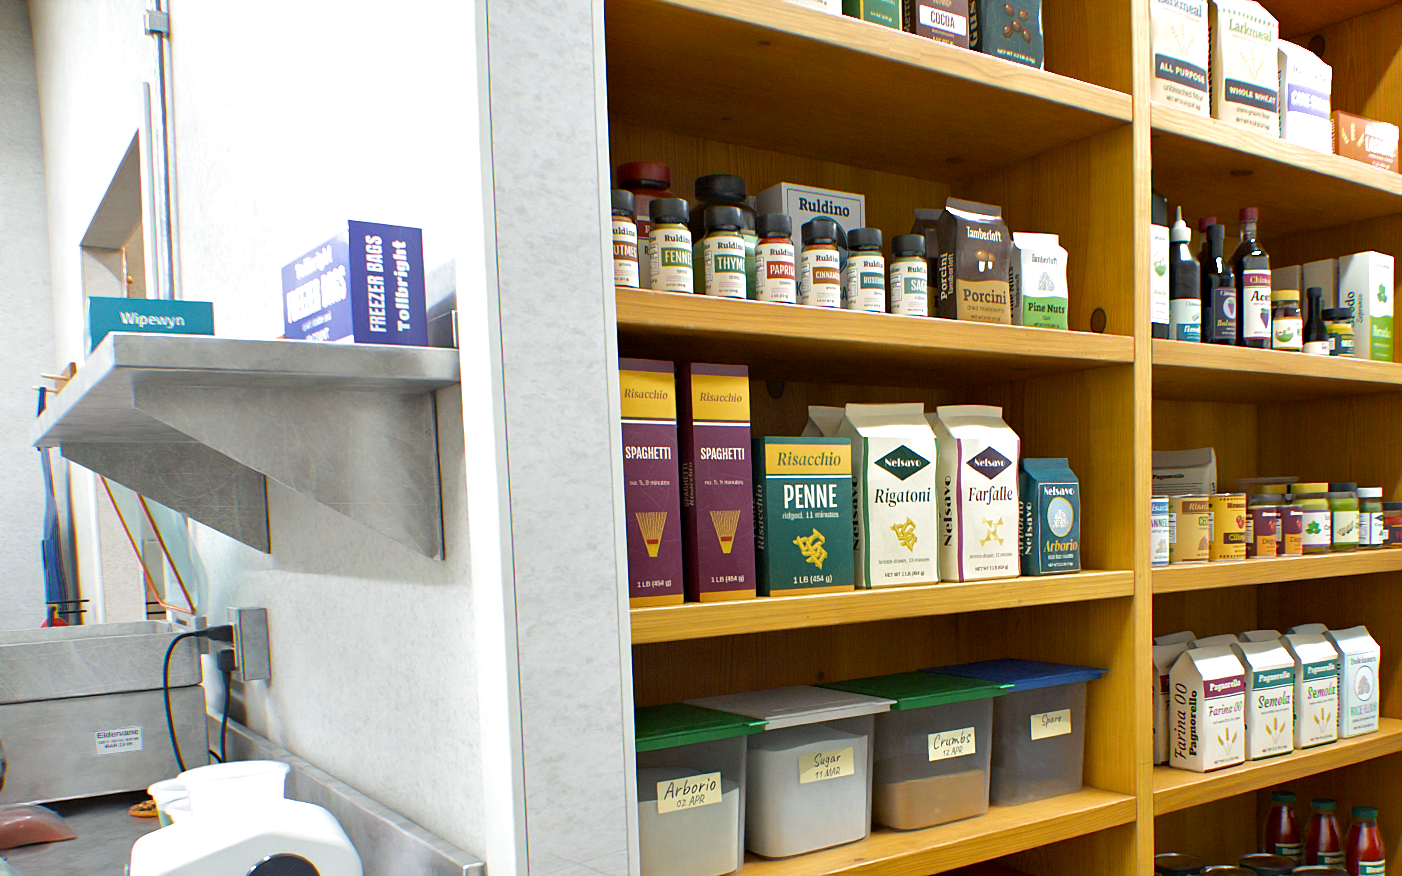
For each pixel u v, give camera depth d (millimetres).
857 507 1530
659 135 1720
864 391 1966
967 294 1610
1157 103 1773
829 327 1439
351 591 1512
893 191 1979
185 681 1977
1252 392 2308
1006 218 1953
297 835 1159
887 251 1979
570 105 1105
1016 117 1706
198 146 2090
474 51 1050
